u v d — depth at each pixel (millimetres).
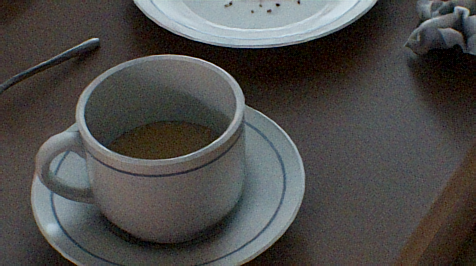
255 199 619
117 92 621
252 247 588
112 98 620
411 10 756
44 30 755
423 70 712
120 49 738
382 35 739
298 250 611
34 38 749
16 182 656
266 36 717
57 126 688
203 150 565
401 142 667
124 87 622
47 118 693
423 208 630
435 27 708
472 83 702
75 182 631
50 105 702
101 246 596
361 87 703
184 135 636
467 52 700
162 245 608
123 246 599
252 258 582
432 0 763
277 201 613
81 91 710
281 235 592
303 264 604
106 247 596
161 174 565
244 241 593
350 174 650
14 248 620
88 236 602
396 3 762
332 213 630
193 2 760
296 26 726
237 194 606
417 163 655
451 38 698
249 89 706
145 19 760
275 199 614
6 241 624
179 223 589
